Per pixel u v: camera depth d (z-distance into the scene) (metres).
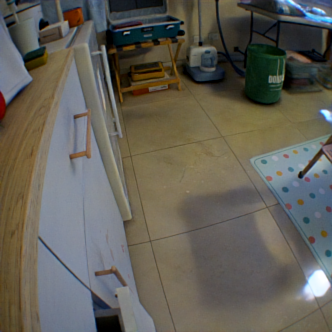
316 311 0.744
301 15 1.532
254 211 1.167
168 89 2.129
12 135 0.270
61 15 1.095
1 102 0.265
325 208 1.120
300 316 0.747
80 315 0.227
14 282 0.134
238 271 0.950
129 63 2.369
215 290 0.898
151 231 1.130
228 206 1.203
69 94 0.468
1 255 0.150
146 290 0.918
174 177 1.369
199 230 1.118
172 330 0.784
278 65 1.605
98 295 0.331
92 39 0.760
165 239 1.095
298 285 0.854
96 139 0.797
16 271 0.141
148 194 1.293
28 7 0.611
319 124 1.671
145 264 1.007
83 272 0.300
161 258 1.025
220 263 0.987
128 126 1.750
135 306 0.313
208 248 1.046
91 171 0.578
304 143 1.510
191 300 0.875
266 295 0.850
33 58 0.451
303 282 0.859
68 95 0.457
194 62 2.213
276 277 0.902
